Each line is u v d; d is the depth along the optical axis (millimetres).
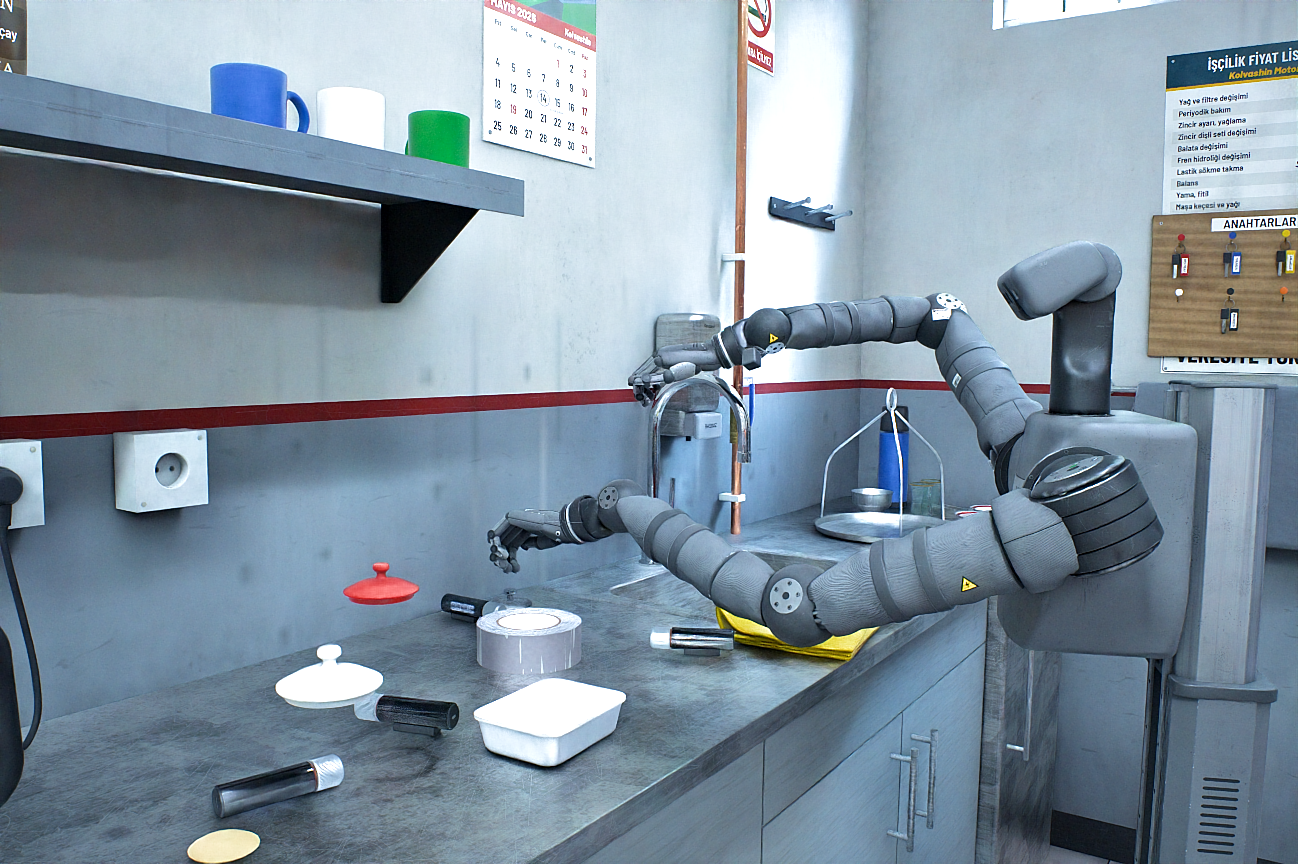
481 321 1527
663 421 1918
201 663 1163
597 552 1806
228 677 1164
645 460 1919
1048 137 2460
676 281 1976
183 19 1099
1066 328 1164
